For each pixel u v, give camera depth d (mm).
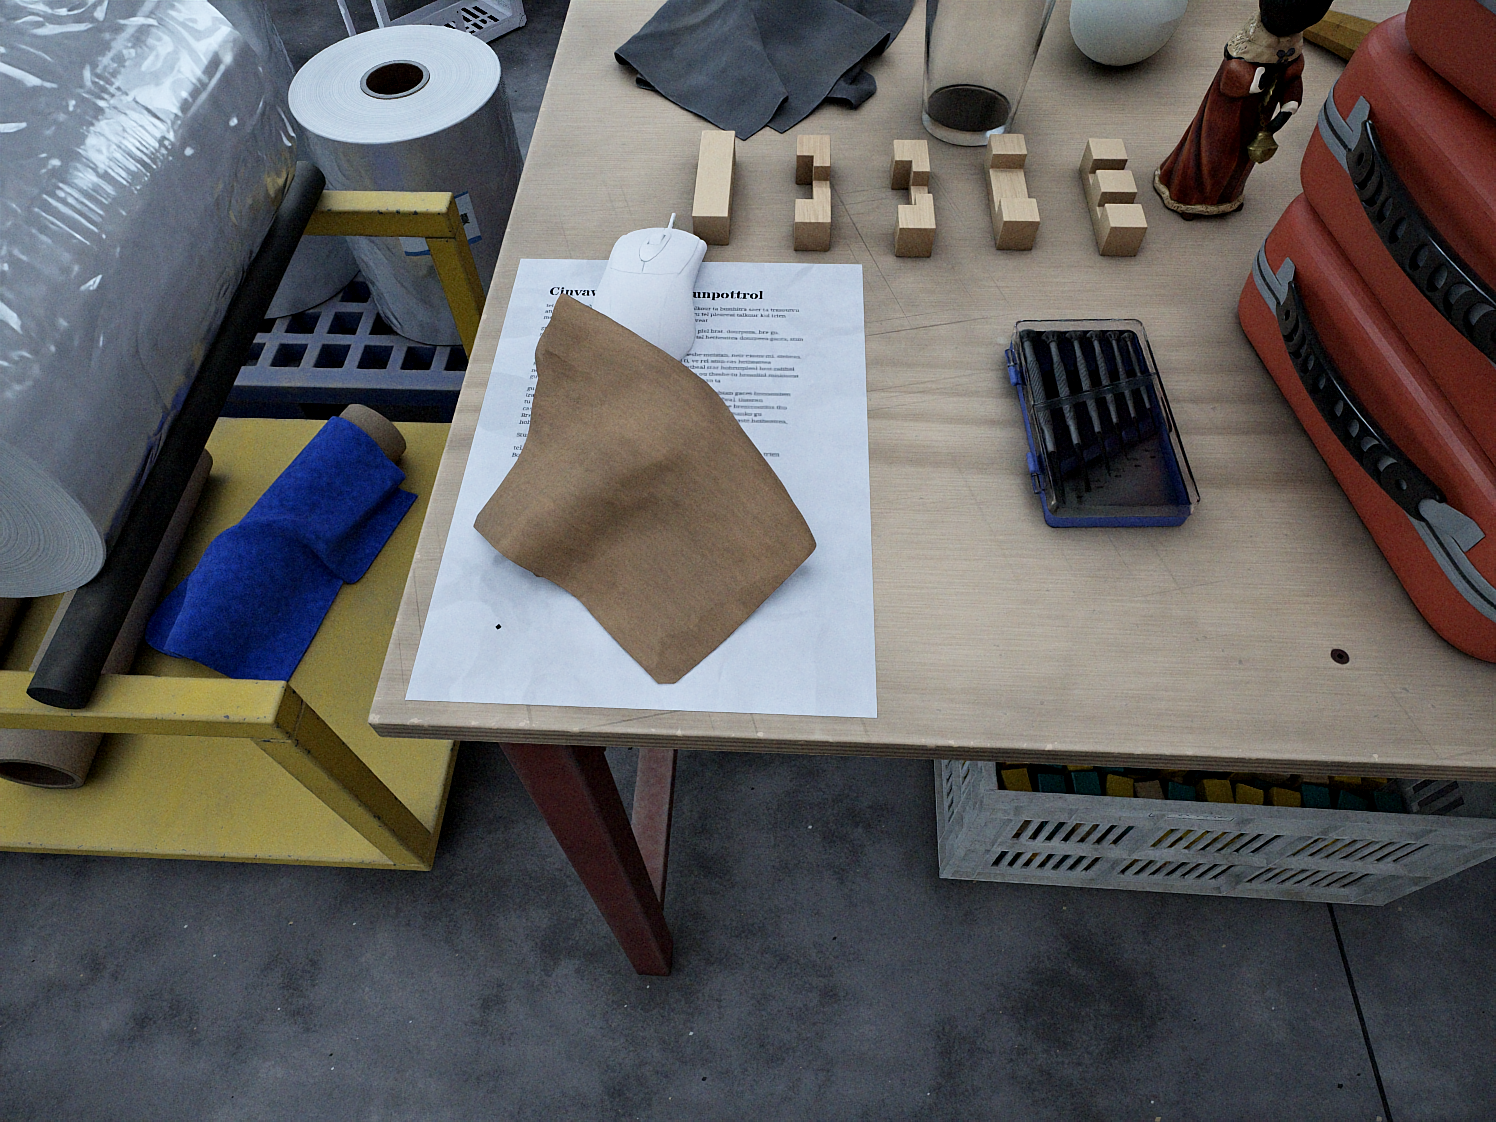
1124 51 649
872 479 485
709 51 686
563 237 595
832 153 637
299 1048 1068
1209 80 675
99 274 645
